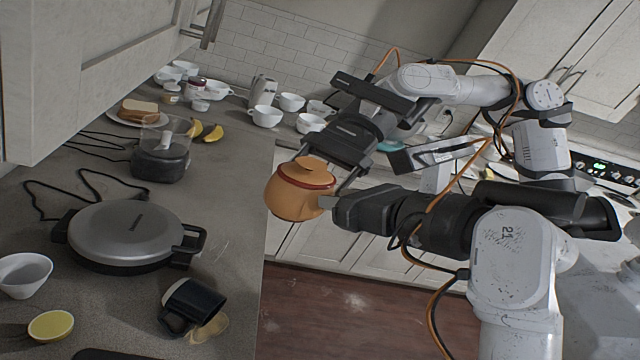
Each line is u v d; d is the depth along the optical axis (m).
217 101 1.767
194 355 0.670
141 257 0.730
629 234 0.549
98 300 0.706
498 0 1.679
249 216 1.073
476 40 1.740
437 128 2.260
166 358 0.650
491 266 0.352
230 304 0.790
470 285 0.361
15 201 0.857
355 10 1.843
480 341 0.371
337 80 0.576
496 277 0.346
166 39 0.540
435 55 1.992
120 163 1.108
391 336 1.978
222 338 0.716
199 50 1.936
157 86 1.710
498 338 0.350
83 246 0.710
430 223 0.419
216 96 1.729
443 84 0.656
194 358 0.665
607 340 0.491
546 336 0.338
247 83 2.054
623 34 1.646
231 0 1.794
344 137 0.630
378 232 0.474
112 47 0.380
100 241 0.721
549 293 0.323
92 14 0.313
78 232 0.730
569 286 0.566
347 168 0.653
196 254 0.841
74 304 0.685
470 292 0.362
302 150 0.634
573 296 0.552
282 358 1.680
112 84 0.394
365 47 1.951
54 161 1.024
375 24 1.887
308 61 1.989
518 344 0.339
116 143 1.195
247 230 1.017
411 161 0.391
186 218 0.985
